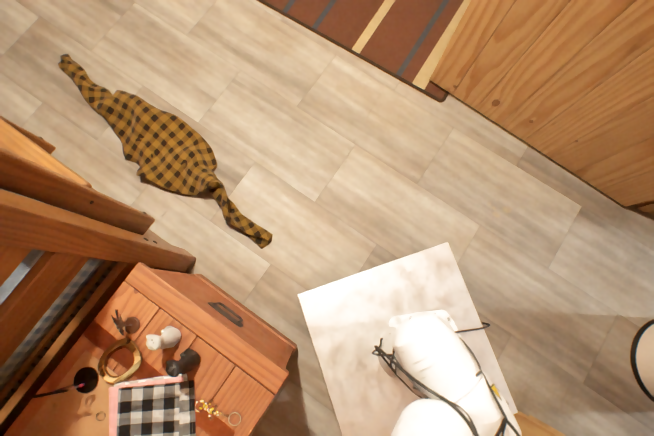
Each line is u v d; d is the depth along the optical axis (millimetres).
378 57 1555
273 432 1267
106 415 815
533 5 1005
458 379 536
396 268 954
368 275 950
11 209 546
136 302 865
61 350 950
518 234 1410
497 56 1217
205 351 844
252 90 1526
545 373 1309
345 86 1532
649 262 1390
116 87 1526
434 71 1463
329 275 1375
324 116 1504
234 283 1367
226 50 1563
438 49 1564
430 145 1481
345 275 1375
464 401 530
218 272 1375
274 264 1382
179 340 844
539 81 1194
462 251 1395
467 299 939
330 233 1407
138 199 1430
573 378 1306
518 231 1412
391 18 1593
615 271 1383
